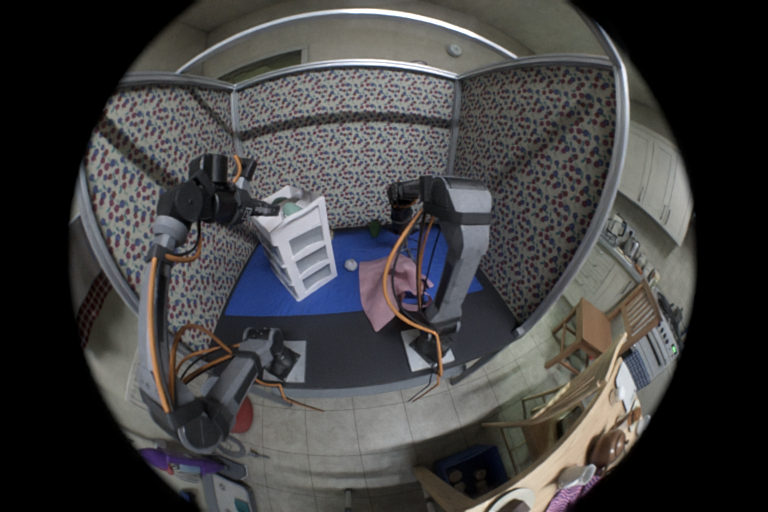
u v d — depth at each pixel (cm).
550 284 38.2
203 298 41.1
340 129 68.5
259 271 69.4
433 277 70.0
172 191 10.6
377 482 42.2
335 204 91.2
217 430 7.6
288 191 64.8
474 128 61.1
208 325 40.7
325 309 56.8
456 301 30.8
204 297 41.8
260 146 63.7
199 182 15.3
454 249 25.3
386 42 66.2
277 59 61.4
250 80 39.9
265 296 58.8
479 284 66.5
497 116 46.0
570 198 28.6
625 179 45.2
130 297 10.5
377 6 41.1
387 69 52.8
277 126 60.4
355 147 75.1
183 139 25.2
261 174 72.2
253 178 72.1
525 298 48.5
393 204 55.1
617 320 54.1
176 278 29.5
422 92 61.6
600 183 18.2
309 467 45.5
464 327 51.6
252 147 62.6
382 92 60.2
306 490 31.1
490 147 55.6
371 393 73.0
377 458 55.6
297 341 45.4
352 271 71.9
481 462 44.2
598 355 46.8
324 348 45.8
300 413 73.8
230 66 47.6
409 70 53.8
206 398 11.5
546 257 39.7
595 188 20.0
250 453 39.2
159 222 9.1
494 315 54.3
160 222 9.2
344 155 76.6
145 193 15.7
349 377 39.5
